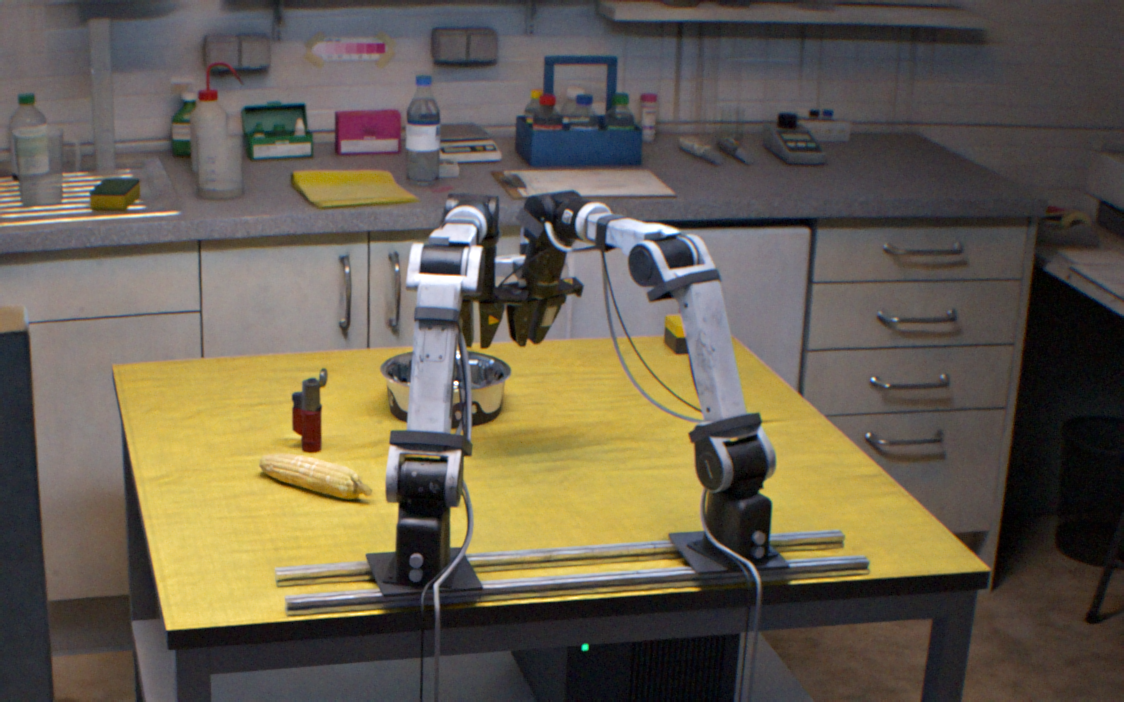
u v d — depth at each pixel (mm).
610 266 3731
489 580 2616
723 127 4258
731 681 3176
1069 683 3881
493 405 3137
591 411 3199
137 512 3496
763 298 3818
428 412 2500
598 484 2917
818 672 3921
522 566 2644
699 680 3165
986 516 4166
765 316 3837
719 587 2599
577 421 3156
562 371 3378
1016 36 4269
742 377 3362
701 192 3742
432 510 2513
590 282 3739
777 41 4185
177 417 3173
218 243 3590
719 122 4255
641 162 3968
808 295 3873
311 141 3961
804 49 4204
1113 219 4150
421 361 2498
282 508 2834
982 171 4010
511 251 3700
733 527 2580
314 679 3386
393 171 3868
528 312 2877
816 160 3984
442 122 4143
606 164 3927
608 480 2932
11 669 609
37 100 3963
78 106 3984
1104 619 4147
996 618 4147
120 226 3505
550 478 2937
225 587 2597
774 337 3861
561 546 2715
